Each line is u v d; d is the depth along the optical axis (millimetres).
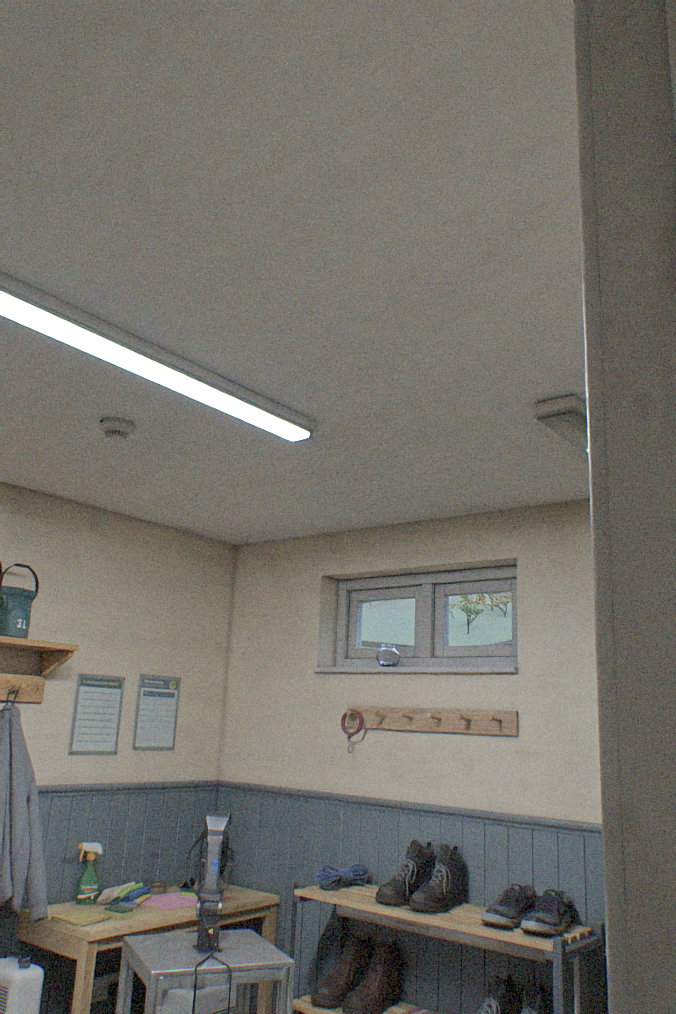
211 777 3927
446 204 1401
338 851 3435
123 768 3547
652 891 355
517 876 2940
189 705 3877
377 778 3406
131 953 2735
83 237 1551
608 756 387
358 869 3228
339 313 1792
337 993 2982
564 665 3018
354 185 1363
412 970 3107
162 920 3070
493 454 2661
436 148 1267
